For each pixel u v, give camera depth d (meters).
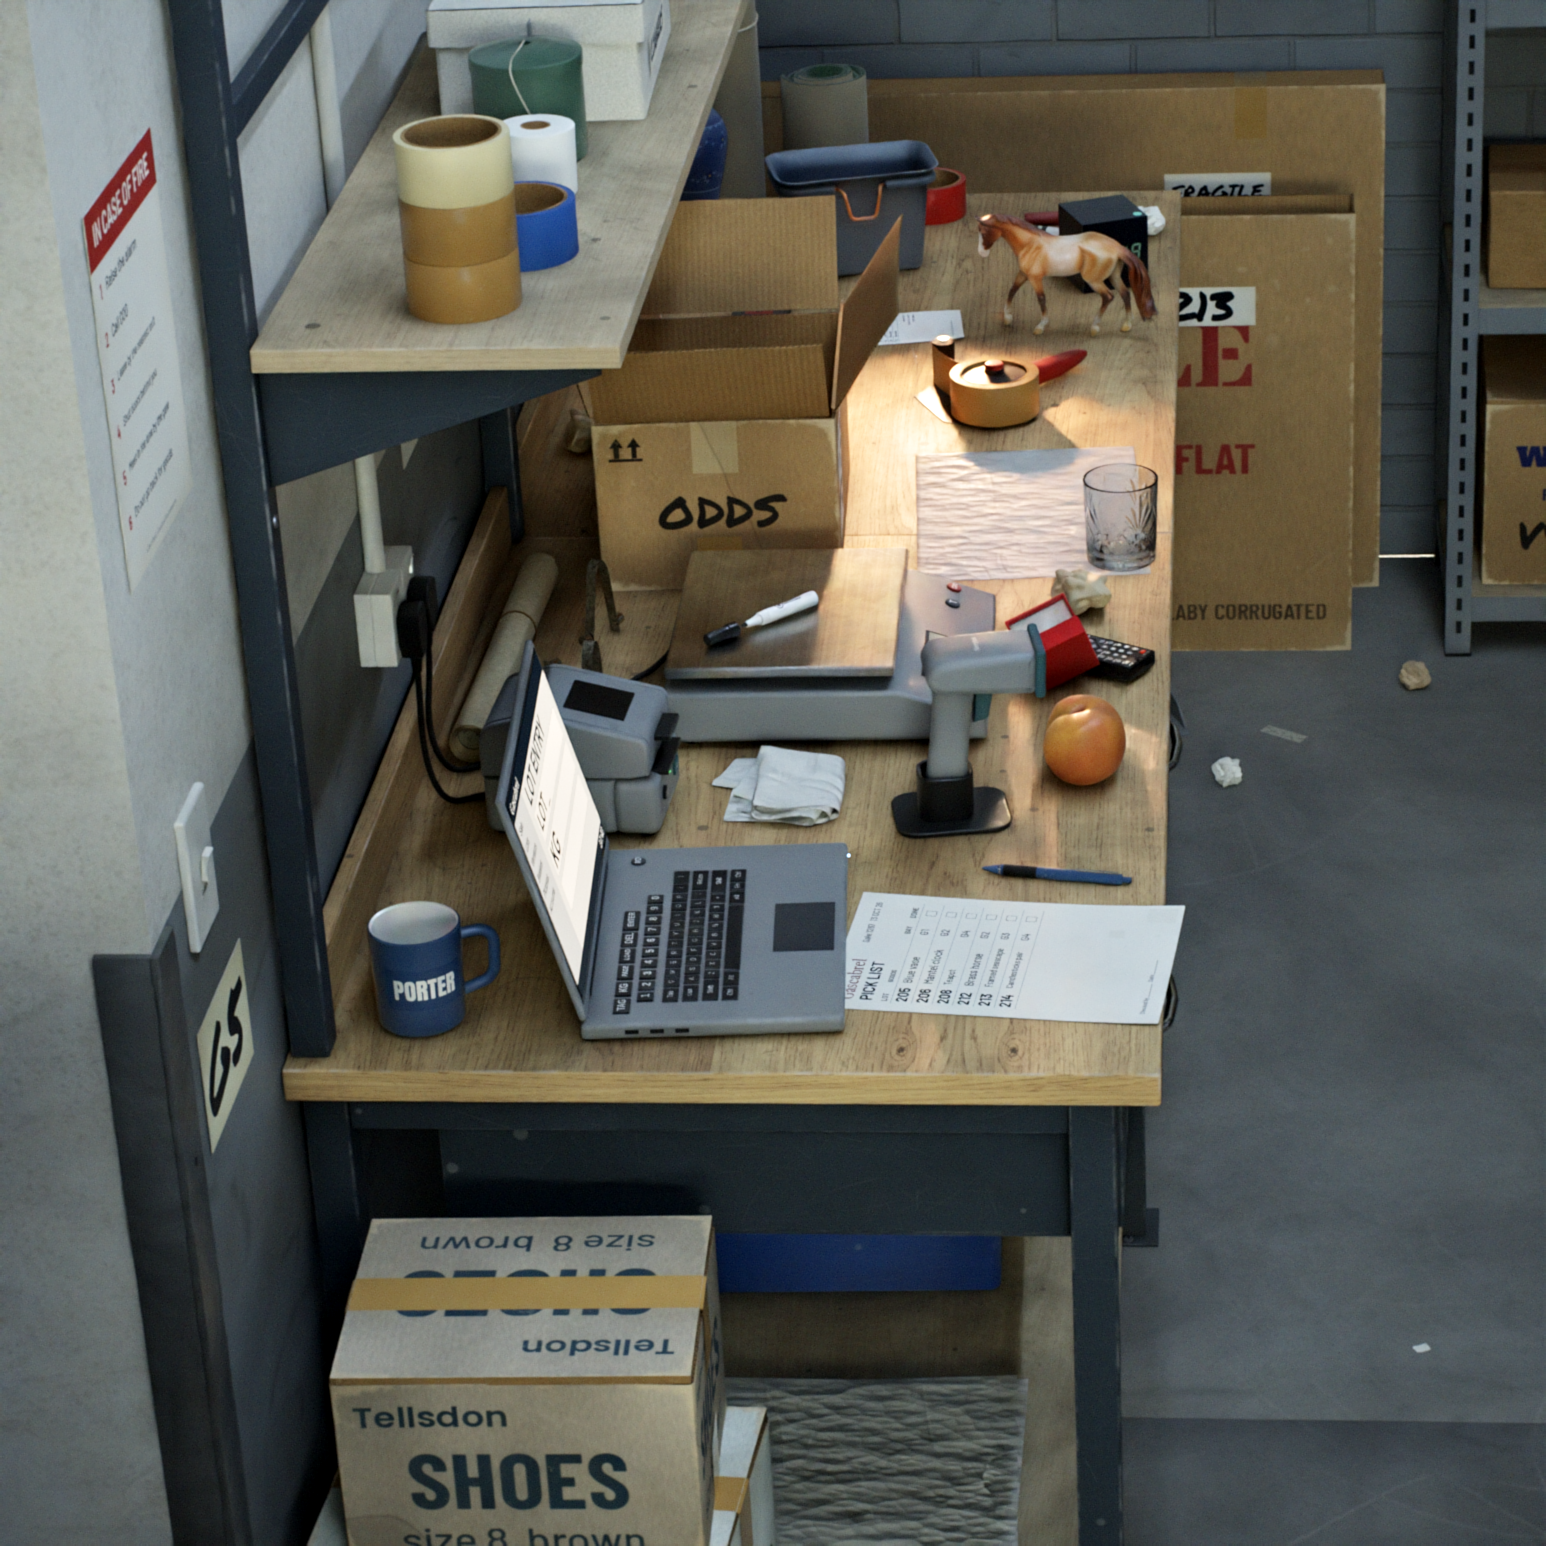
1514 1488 4.466
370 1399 3.409
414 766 4.061
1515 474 6.238
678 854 3.898
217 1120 3.385
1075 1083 3.543
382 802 3.911
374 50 4.041
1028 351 5.074
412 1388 3.402
